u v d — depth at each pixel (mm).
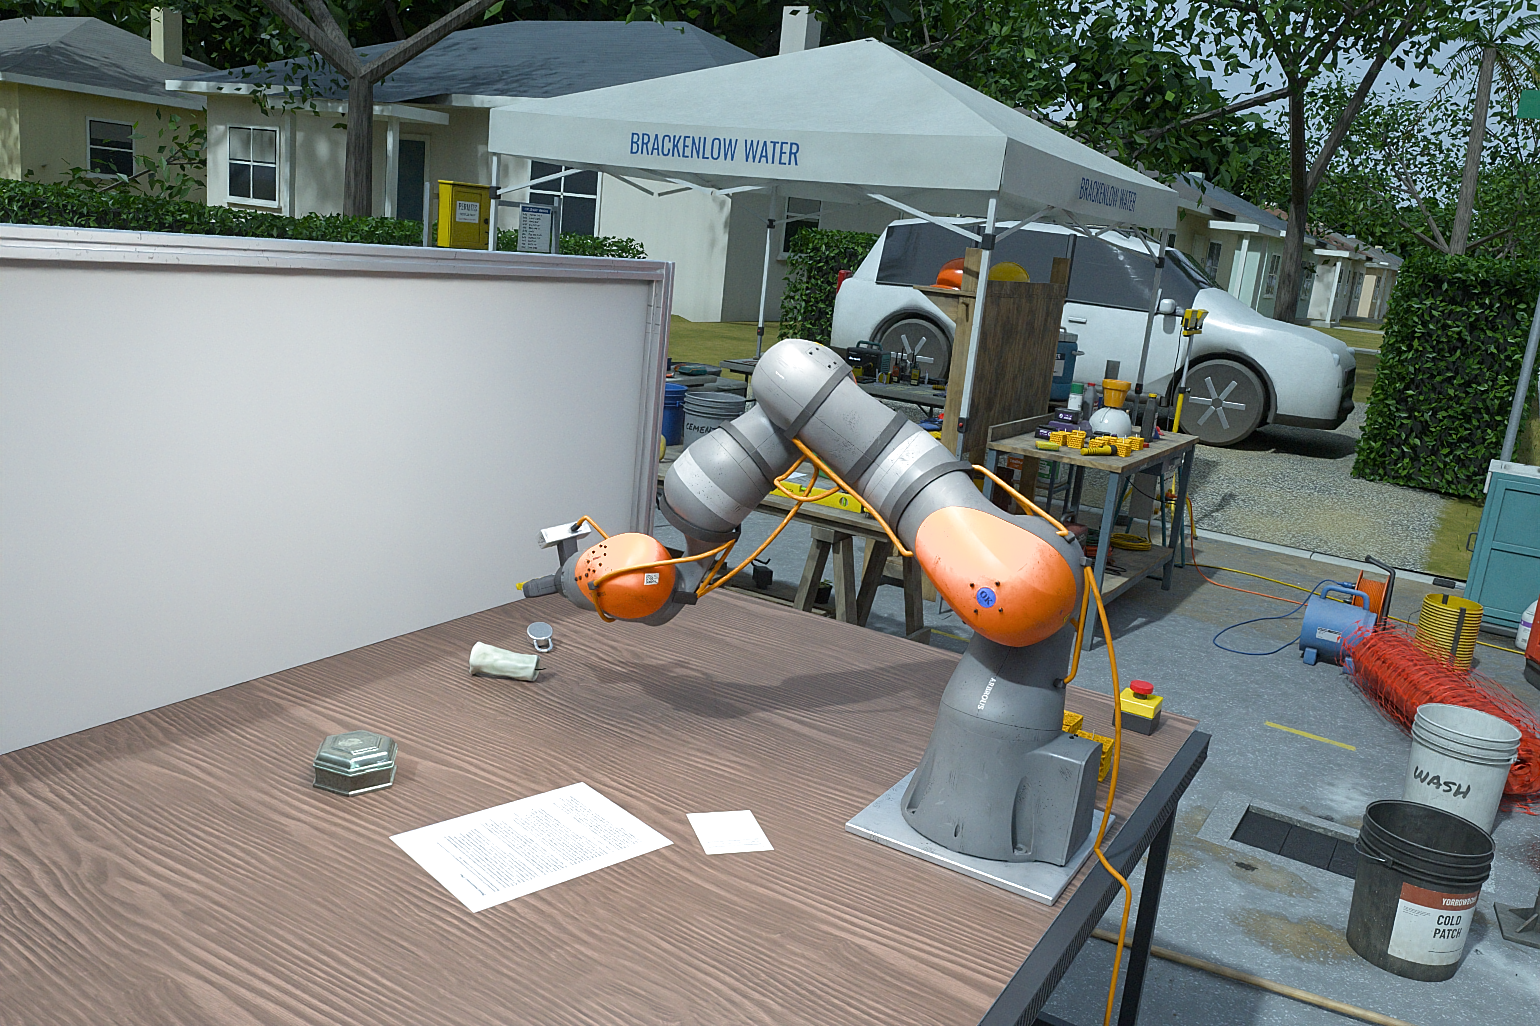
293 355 1947
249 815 1579
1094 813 1806
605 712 2018
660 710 2050
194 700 1904
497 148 6851
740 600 2699
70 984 1223
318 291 1964
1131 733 2165
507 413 2401
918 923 1488
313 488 2033
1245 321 10222
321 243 1904
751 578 5062
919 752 1989
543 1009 1257
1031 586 1550
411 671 2107
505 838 1586
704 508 1786
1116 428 6132
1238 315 10419
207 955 1289
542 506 2549
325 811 1608
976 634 1736
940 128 5577
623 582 1795
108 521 1736
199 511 1858
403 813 1623
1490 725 4113
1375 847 3181
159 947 1295
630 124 6358
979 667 1694
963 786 1654
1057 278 6764
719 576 4822
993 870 1609
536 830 1614
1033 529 1609
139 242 1653
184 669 1890
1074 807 1627
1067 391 8053
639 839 1618
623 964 1346
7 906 1339
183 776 1663
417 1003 1247
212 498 1873
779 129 5906
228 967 1273
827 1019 1288
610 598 1821
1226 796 4143
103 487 1720
